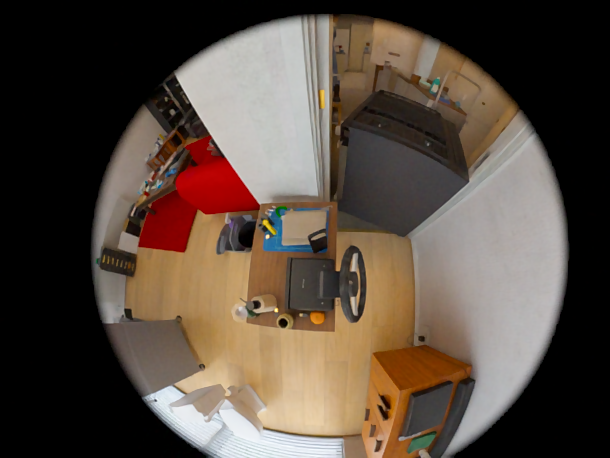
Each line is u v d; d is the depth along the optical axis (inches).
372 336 43.94
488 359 13.80
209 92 7.38
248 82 7.97
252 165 20.91
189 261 49.99
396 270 49.55
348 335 44.15
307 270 22.23
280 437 28.49
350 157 29.67
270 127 14.52
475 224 22.56
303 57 6.15
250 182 25.13
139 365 12.68
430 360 25.08
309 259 22.70
